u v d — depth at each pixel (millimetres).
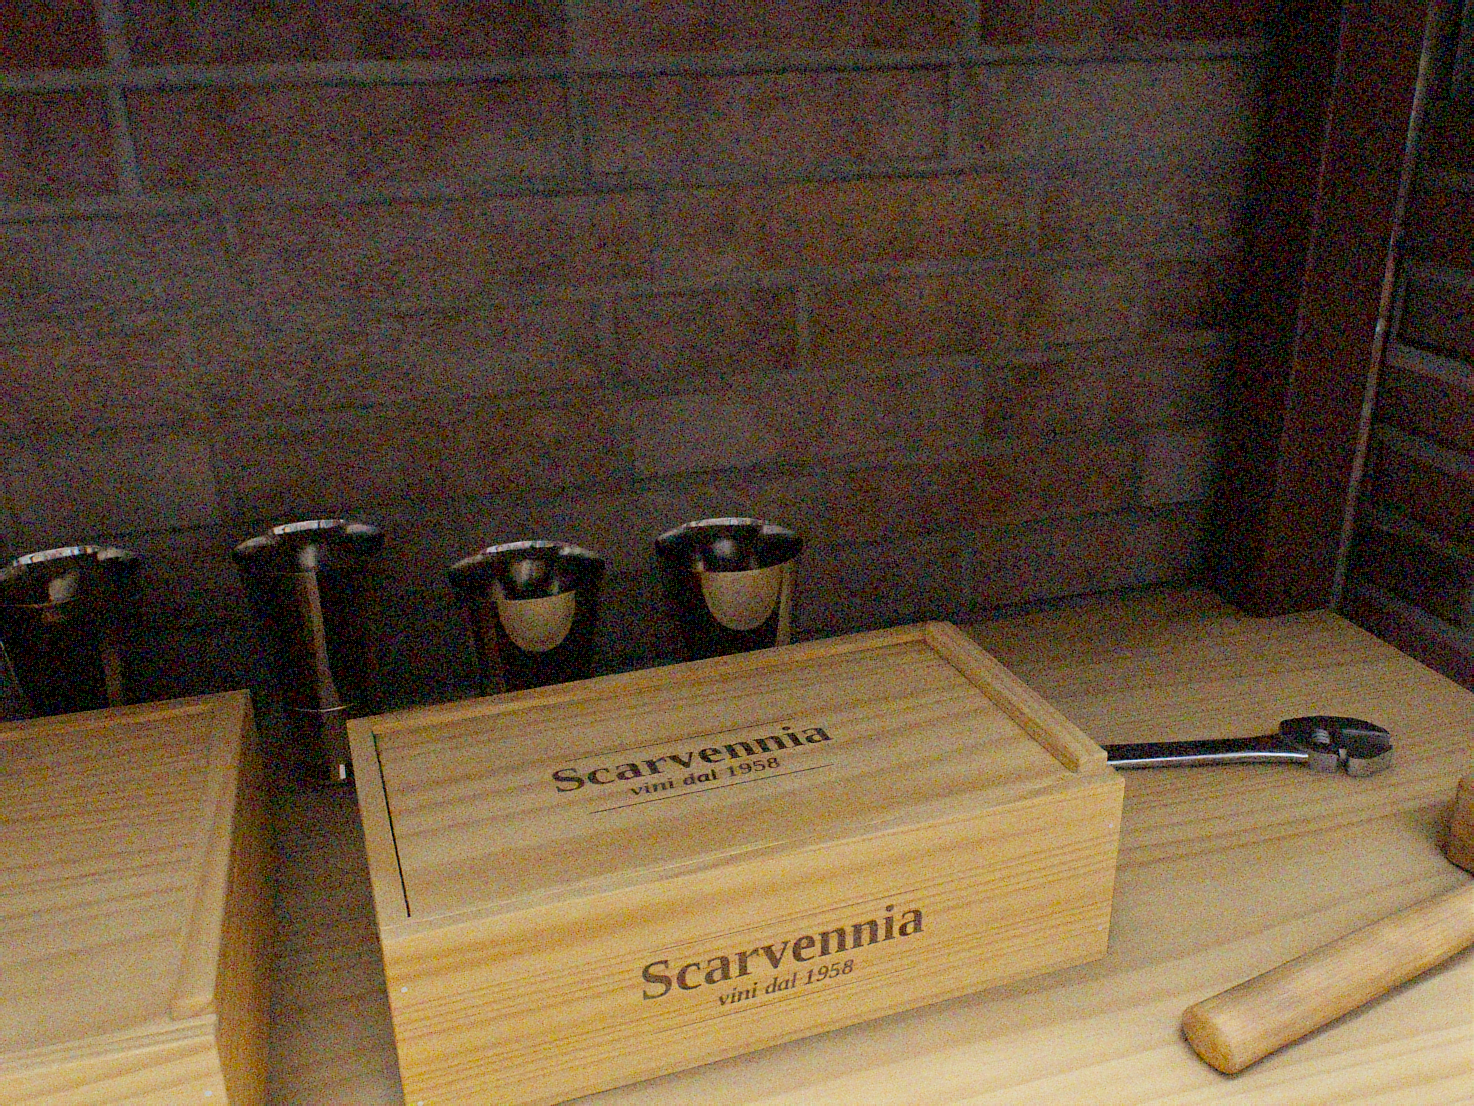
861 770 656
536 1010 567
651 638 1011
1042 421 1033
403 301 870
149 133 792
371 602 803
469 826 616
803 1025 621
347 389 877
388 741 690
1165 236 1006
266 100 803
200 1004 493
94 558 811
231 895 570
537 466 934
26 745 693
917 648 780
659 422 947
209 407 860
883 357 977
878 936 617
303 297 849
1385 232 947
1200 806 800
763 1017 611
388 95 821
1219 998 608
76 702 763
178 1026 487
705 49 863
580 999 572
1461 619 1051
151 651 905
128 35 770
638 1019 587
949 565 1058
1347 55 888
